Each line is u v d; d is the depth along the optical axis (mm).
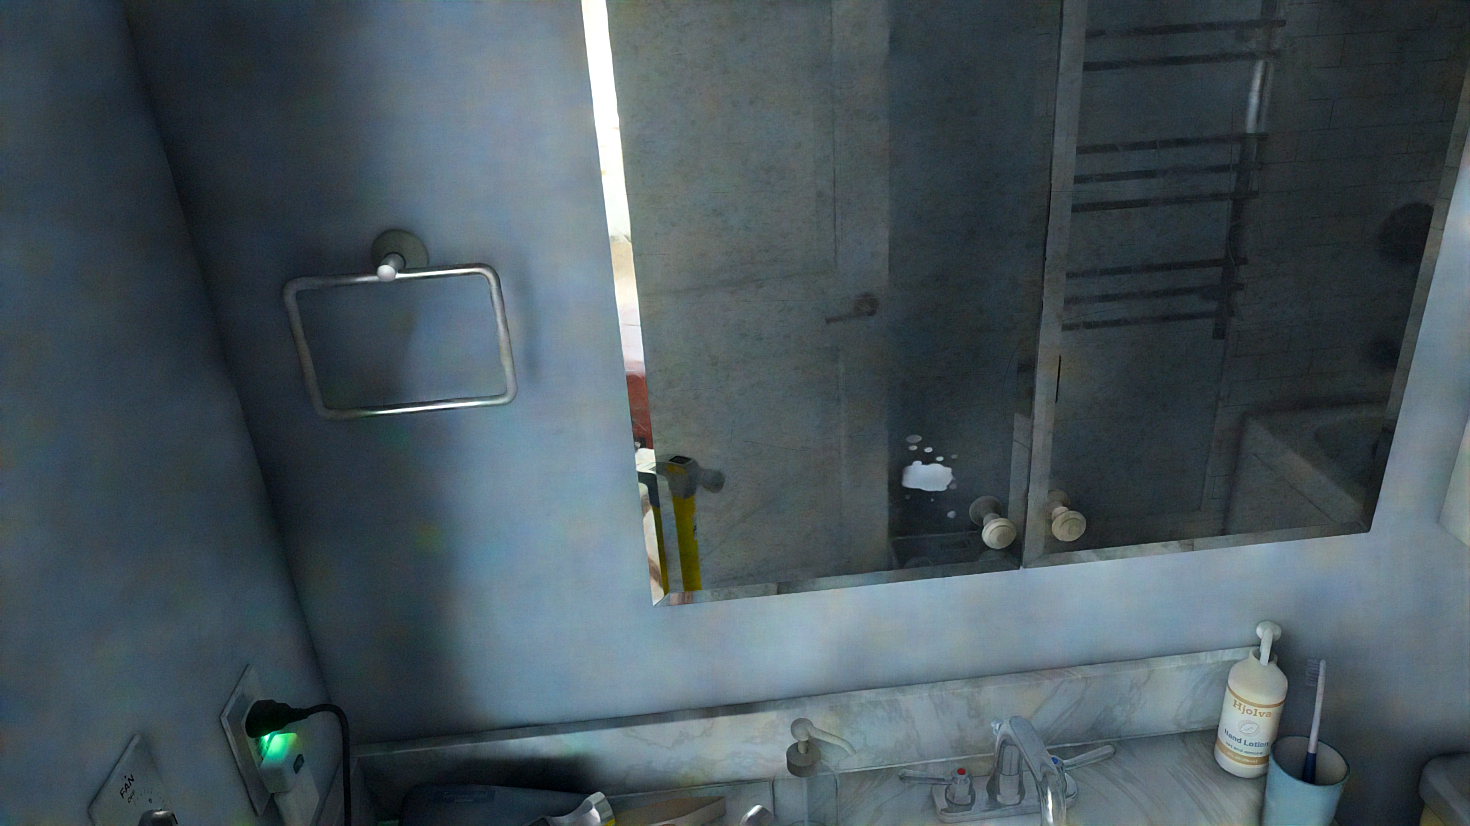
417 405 883
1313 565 1117
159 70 792
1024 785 1099
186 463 808
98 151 720
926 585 1078
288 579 989
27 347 621
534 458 969
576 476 982
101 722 661
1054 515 898
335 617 1025
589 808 699
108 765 664
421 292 889
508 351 868
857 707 1113
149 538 742
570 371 934
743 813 1104
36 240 640
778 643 1092
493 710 1095
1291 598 1134
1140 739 1169
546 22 804
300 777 902
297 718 866
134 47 783
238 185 835
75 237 683
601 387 944
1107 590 1104
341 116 820
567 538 1011
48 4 674
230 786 830
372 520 981
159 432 771
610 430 964
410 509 980
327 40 794
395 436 946
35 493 616
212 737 808
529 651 1066
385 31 796
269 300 879
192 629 793
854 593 1073
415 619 1035
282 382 912
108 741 667
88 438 677
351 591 1013
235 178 832
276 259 864
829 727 1122
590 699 1101
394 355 911
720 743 1117
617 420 960
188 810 760
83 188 697
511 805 1037
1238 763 1099
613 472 984
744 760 1131
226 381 893
